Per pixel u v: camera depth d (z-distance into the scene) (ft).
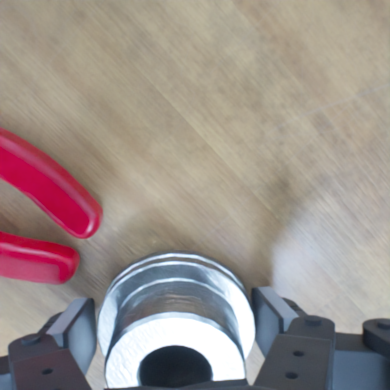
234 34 0.398
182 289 0.418
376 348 0.299
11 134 0.410
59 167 0.421
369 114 0.424
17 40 0.398
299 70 0.409
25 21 0.392
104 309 0.450
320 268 0.481
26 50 0.401
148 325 0.373
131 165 0.439
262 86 0.414
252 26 0.396
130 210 0.455
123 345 0.380
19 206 0.453
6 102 0.417
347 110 0.422
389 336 0.294
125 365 0.387
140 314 0.385
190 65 0.407
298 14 0.392
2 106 0.418
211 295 0.427
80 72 0.408
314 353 0.241
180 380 0.436
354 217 0.460
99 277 0.482
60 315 0.435
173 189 0.448
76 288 0.486
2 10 0.389
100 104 0.418
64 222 0.417
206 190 0.449
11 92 0.414
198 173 0.443
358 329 0.509
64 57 0.403
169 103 0.419
